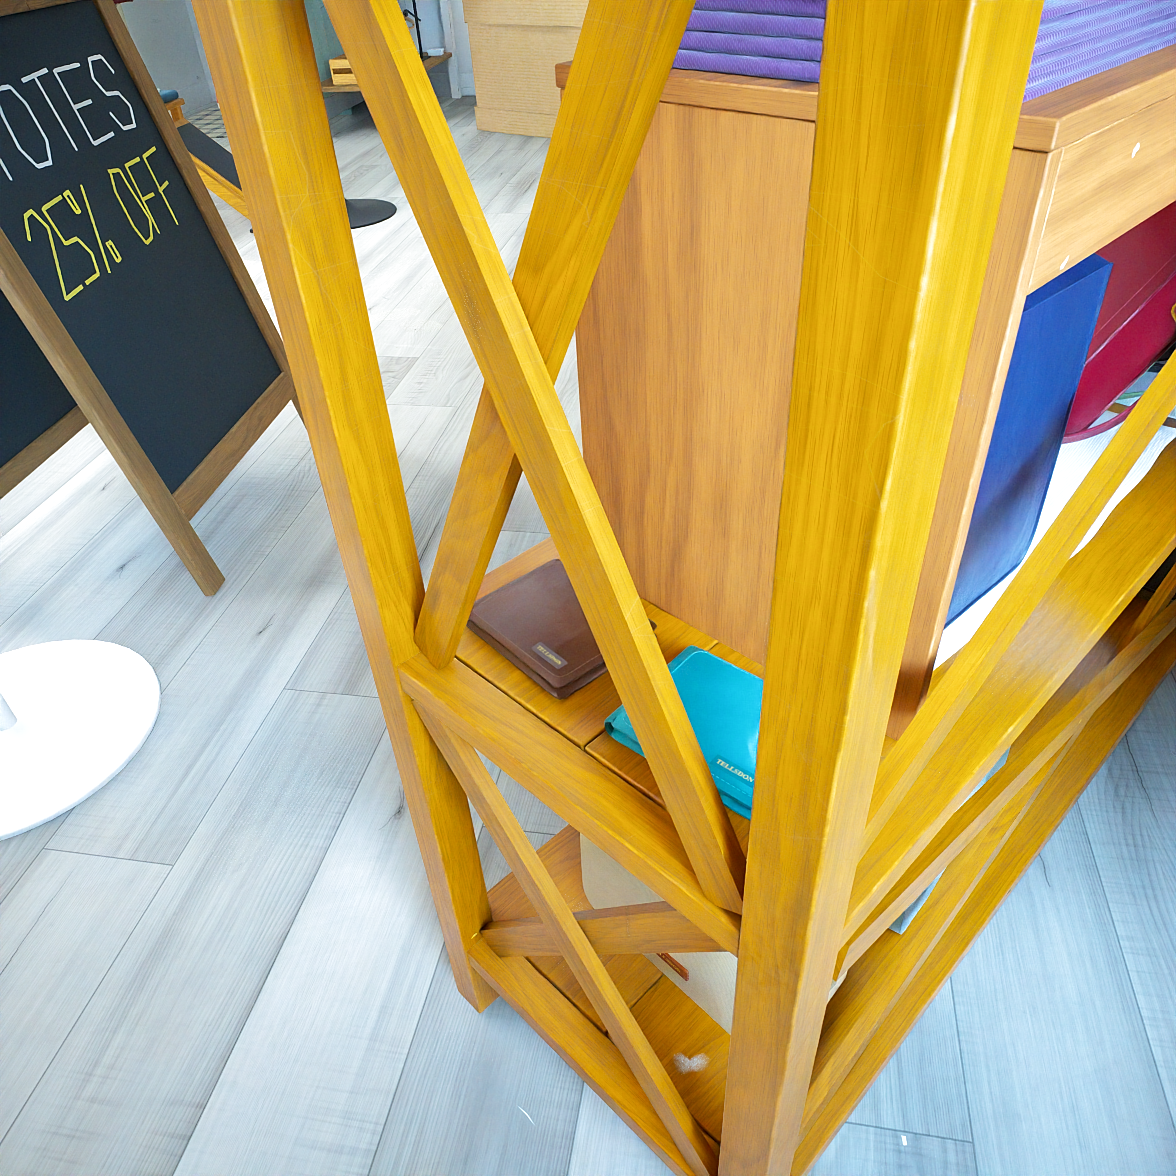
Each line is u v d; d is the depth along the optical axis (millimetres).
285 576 1572
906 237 231
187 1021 956
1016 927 994
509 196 3399
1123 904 1009
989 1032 907
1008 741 579
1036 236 376
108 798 1200
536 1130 856
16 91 1288
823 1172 817
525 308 384
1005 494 606
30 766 1231
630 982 840
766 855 413
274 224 464
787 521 306
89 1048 938
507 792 1175
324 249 478
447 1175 830
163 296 1525
